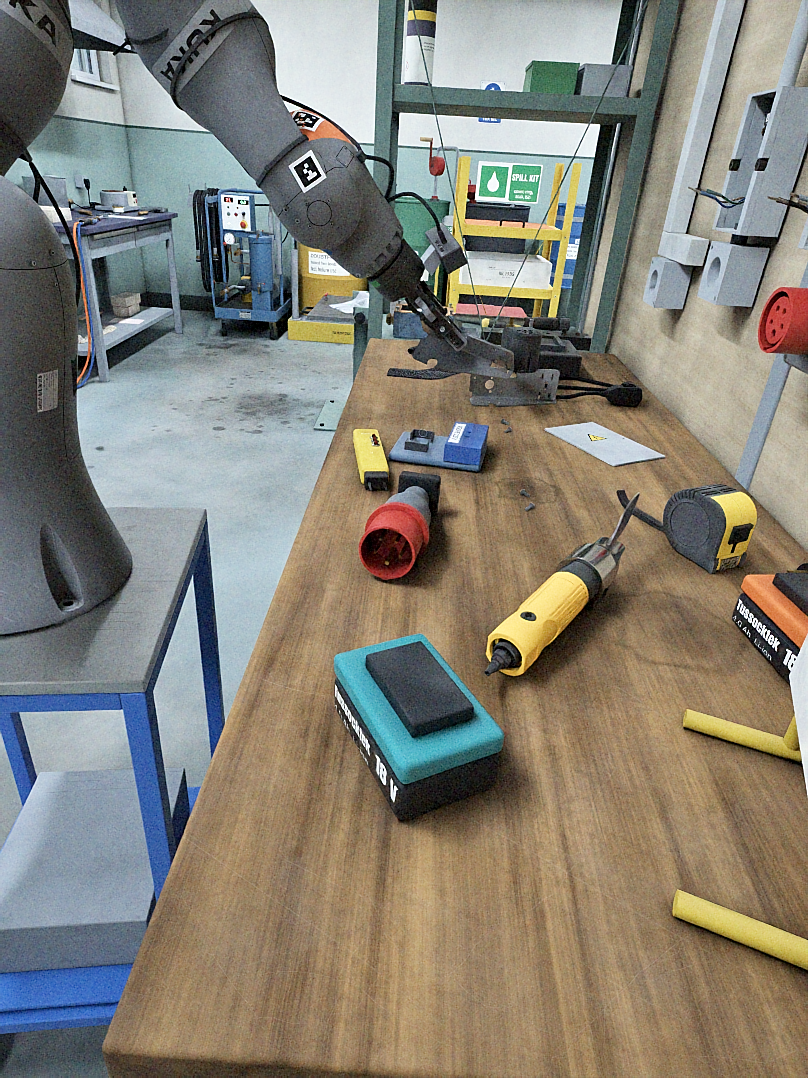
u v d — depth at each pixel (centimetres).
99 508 80.1
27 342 63.0
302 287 545.7
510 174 320.9
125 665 69.3
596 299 182.4
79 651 70.9
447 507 82.3
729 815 44.5
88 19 376.3
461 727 42.7
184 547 90.6
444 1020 32.9
